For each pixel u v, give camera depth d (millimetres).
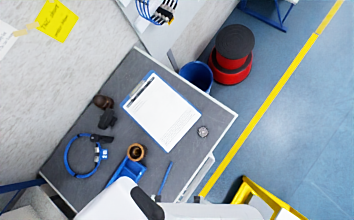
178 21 1090
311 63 1623
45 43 569
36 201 809
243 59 1388
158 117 778
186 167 725
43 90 657
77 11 592
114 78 852
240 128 1628
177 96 780
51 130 798
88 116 840
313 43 1650
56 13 540
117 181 120
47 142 821
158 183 732
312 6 1711
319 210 1419
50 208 792
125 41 850
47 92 674
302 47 1661
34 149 783
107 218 111
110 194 115
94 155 801
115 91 839
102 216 112
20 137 692
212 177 1595
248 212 207
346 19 1638
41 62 593
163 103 785
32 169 842
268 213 1255
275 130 1576
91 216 113
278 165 1524
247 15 1806
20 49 524
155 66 827
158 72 819
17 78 562
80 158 810
